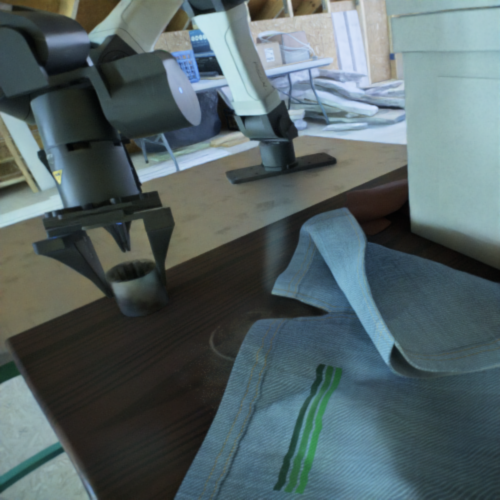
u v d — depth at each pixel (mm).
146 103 319
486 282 348
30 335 393
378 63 6368
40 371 343
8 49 295
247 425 267
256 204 694
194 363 333
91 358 353
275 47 3723
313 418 258
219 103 4827
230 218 654
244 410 279
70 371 340
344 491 213
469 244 412
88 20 4120
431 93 381
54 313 470
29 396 1316
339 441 238
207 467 241
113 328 389
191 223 656
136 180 467
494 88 324
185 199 761
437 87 370
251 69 700
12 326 455
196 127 4303
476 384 271
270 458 242
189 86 357
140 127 333
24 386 1363
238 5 641
